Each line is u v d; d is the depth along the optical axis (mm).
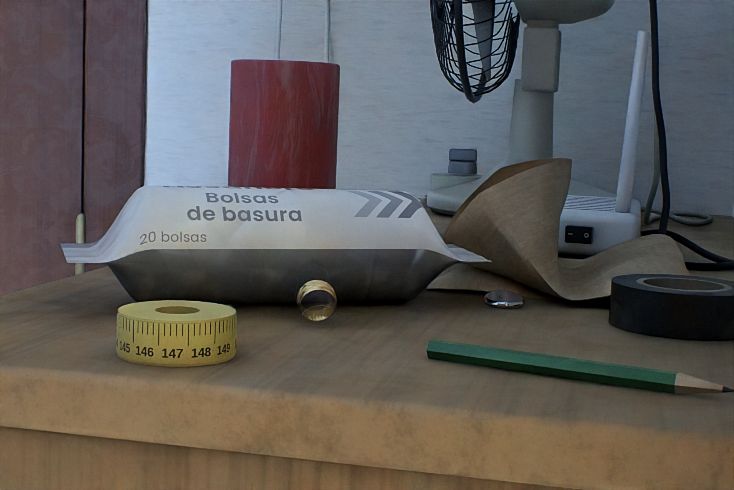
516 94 1033
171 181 1319
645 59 742
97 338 446
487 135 1233
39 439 406
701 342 486
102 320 482
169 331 401
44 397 393
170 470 396
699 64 1177
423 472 376
